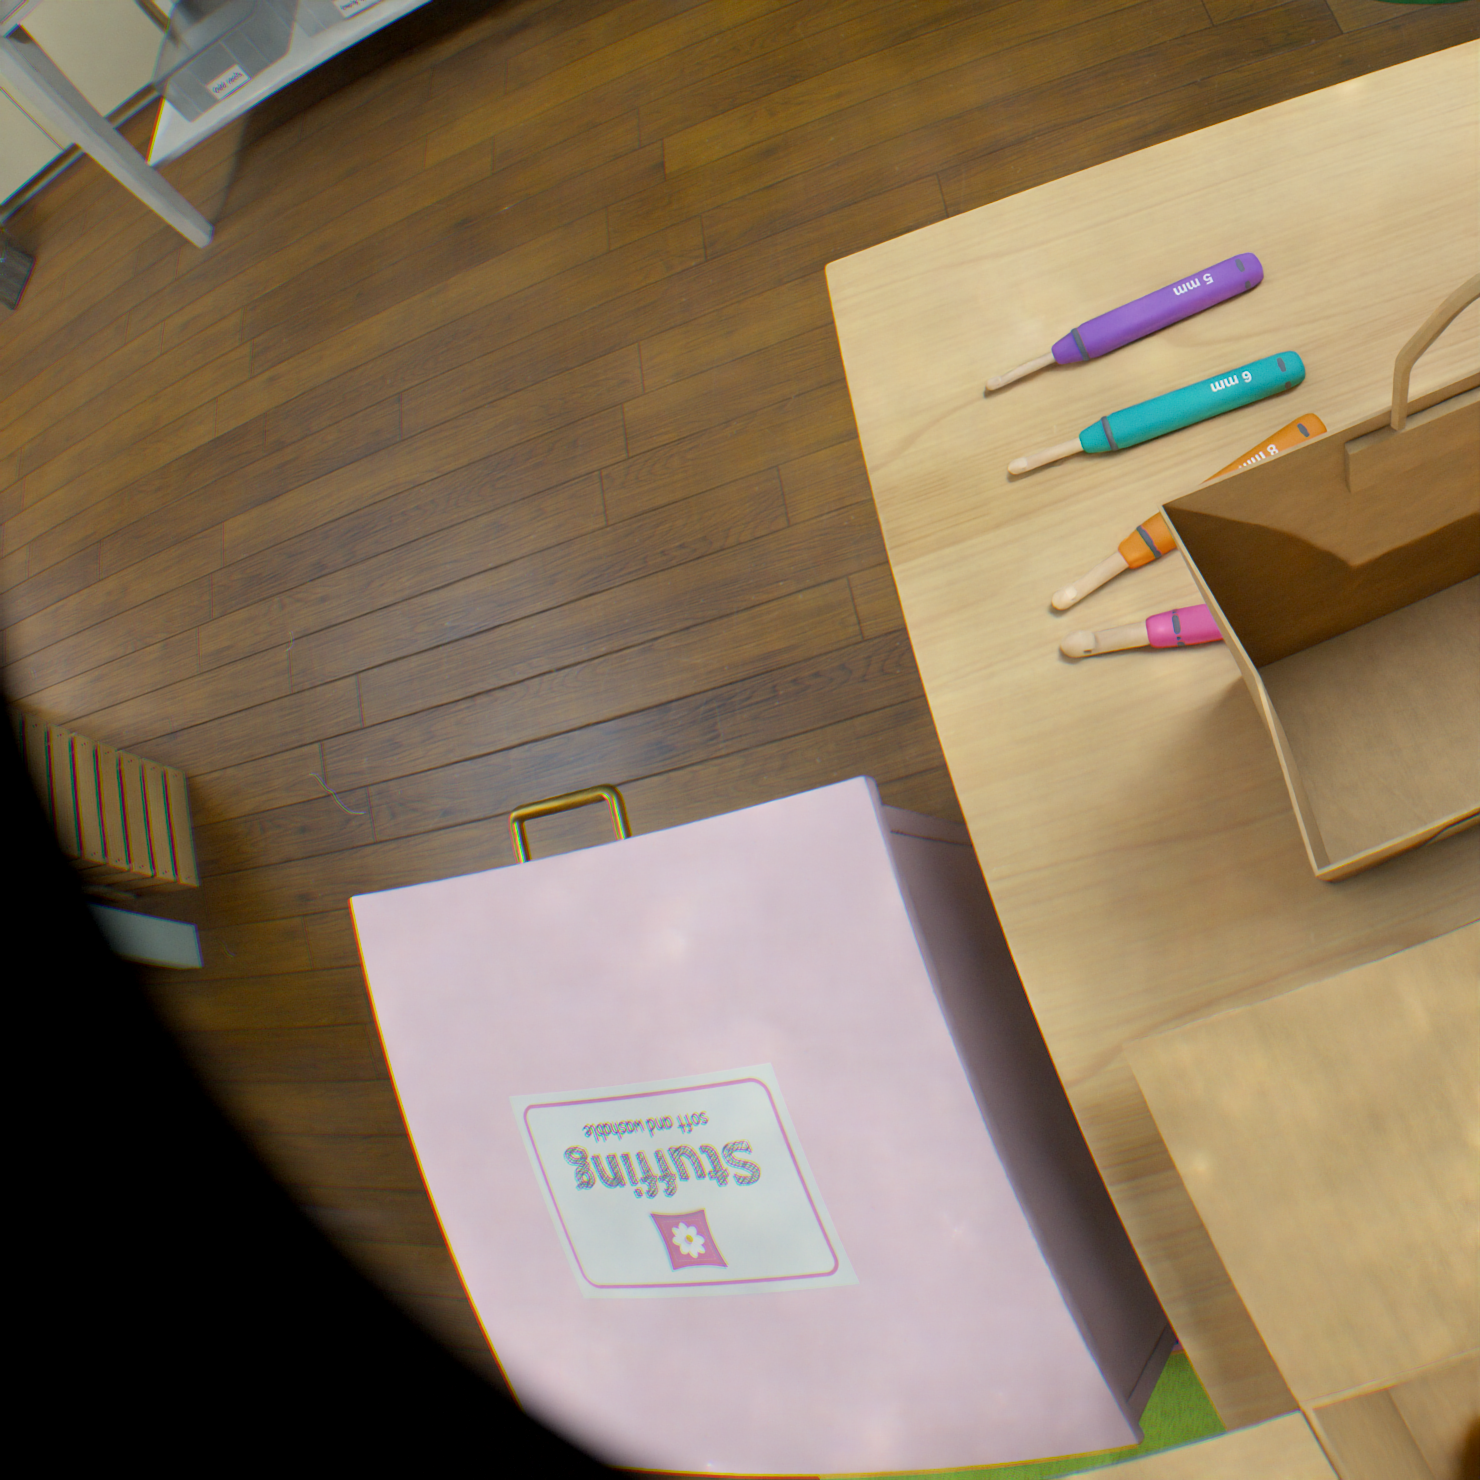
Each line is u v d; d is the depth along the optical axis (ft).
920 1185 1.717
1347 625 1.670
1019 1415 1.469
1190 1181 0.903
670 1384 1.415
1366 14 5.519
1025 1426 1.456
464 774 3.914
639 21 5.753
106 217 5.453
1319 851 1.105
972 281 2.002
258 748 3.868
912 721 4.096
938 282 2.004
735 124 5.383
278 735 3.912
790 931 1.954
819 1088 1.802
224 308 5.035
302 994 3.316
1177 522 1.046
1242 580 1.274
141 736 3.806
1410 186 2.060
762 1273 1.588
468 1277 1.463
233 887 3.509
